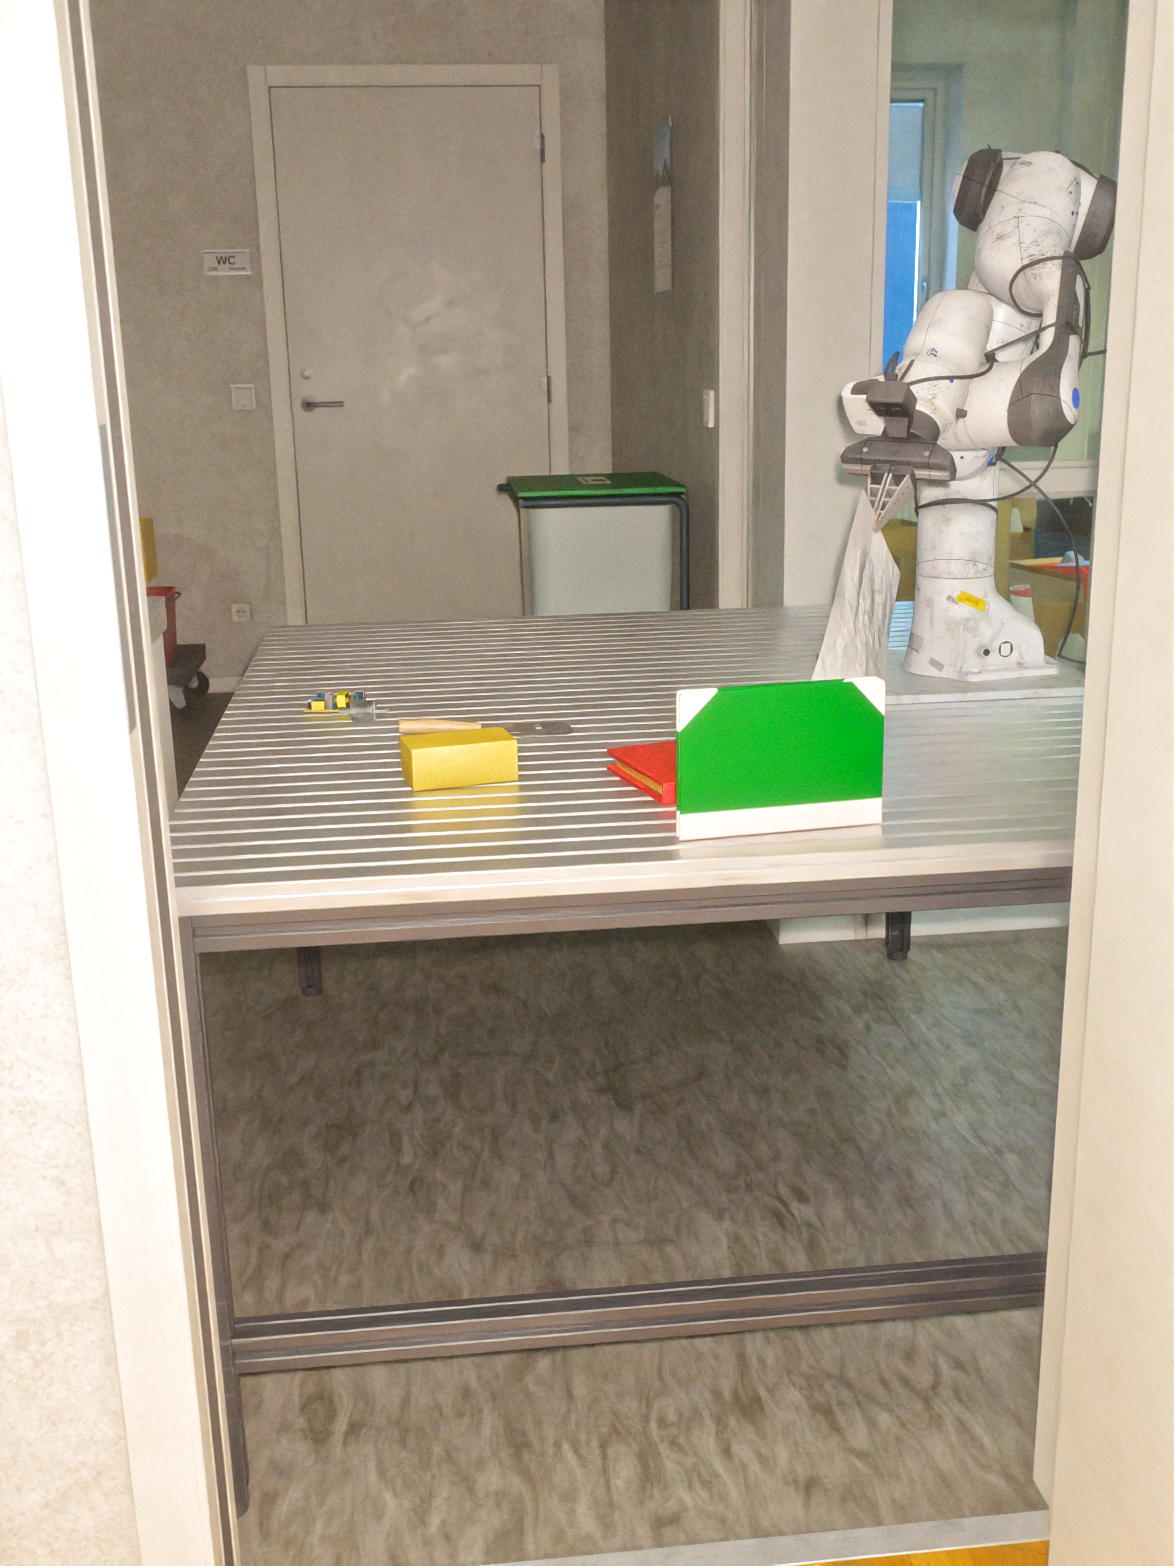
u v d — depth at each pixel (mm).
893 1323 1981
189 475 5542
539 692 2271
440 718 2125
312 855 1559
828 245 2873
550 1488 1708
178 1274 1375
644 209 4608
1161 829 1219
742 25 3333
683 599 3737
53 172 1128
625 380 5211
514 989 3036
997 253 1869
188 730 5180
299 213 5341
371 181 5339
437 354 5512
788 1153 2401
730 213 3432
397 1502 1692
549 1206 2268
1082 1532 1450
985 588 2233
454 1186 2327
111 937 1285
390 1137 2476
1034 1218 2210
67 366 1164
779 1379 1879
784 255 2895
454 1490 1708
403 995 3019
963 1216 2219
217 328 5422
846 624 1643
